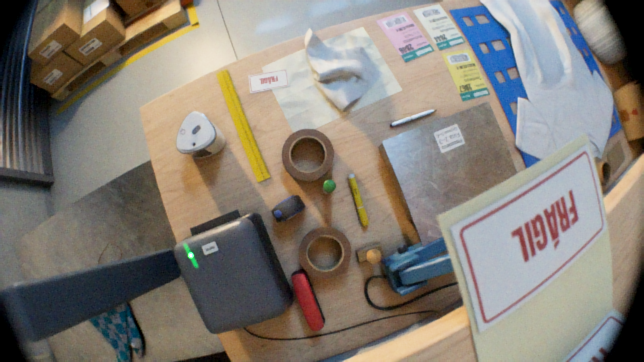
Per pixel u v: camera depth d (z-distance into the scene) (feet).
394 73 2.477
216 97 2.463
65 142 5.463
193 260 1.864
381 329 2.294
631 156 2.416
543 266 0.347
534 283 0.345
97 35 4.518
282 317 2.307
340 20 5.641
